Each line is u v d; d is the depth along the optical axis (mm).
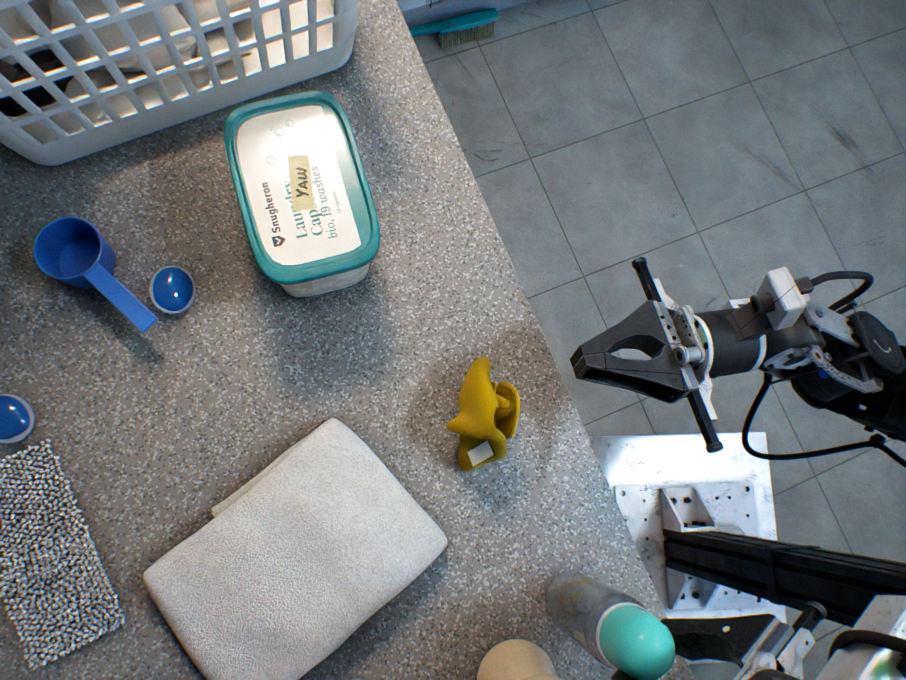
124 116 646
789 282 512
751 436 1171
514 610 653
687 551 1027
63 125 687
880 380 594
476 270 712
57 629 600
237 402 660
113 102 697
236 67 646
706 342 552
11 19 701
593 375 558
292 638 584
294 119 596
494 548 662
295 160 587
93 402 645
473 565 657
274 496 598
